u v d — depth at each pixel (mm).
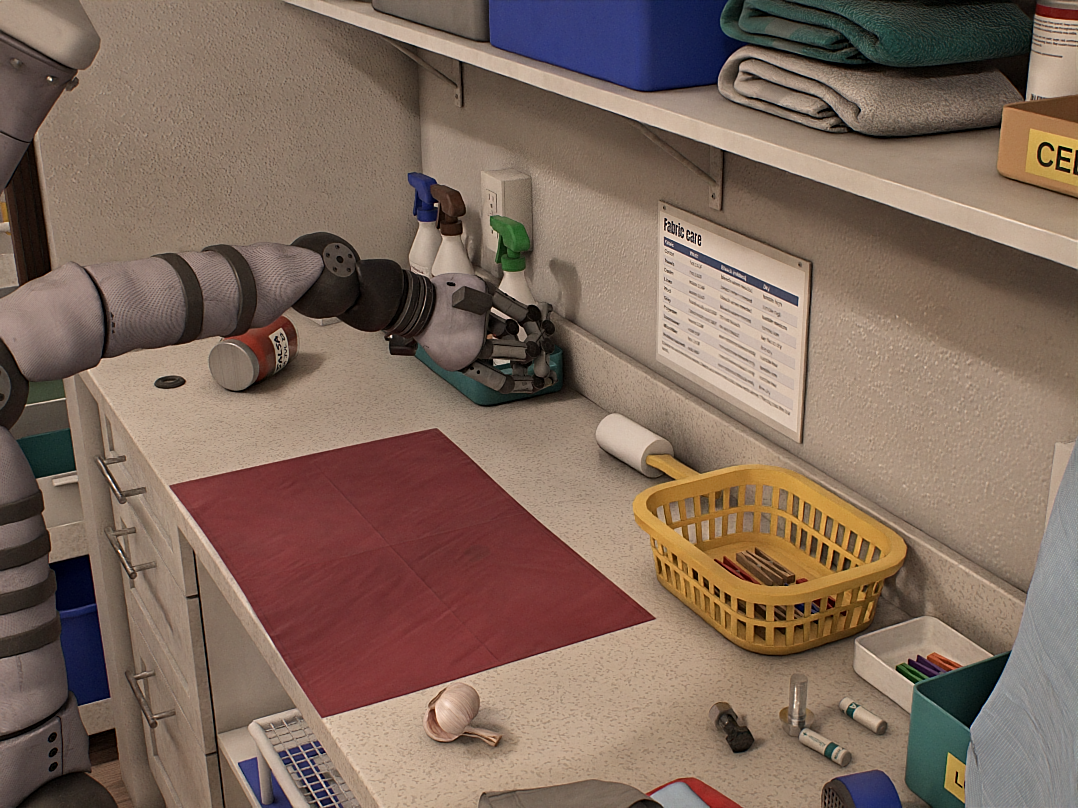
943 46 1139
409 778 1303
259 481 1872
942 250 1424
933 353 1464
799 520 1647
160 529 2140
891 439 1548
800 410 1676
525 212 2195
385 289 1312
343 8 1947
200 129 2347
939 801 1239
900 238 1475
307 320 2447
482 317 1369
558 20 1474
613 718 1383
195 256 1217
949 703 1278
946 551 1486
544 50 1512
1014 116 1024
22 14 992
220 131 2363
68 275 1144
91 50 1024
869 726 1352
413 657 1484
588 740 1351
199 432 2021
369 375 2211
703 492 1655
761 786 1285
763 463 1737
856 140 1169
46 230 2347
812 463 1683
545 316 1427
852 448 1611
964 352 1424
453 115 2388
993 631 1433
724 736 1354
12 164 1114
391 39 2262
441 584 1621
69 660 2788
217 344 2133
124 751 2714
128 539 2448
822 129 1194
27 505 1111
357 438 1994
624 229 1964
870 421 1574
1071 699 599
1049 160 1003
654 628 1530
